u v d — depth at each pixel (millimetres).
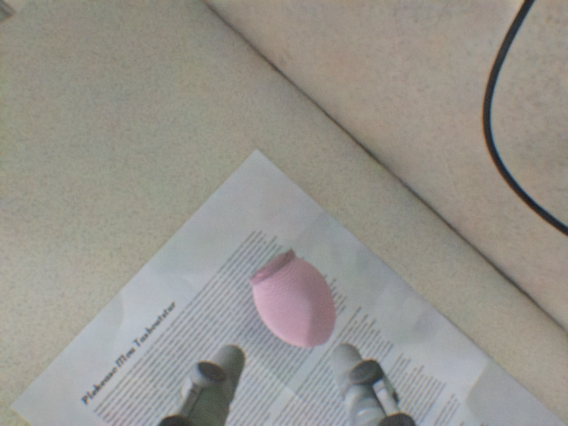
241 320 355
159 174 364
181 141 373
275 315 319
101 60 372
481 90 256
